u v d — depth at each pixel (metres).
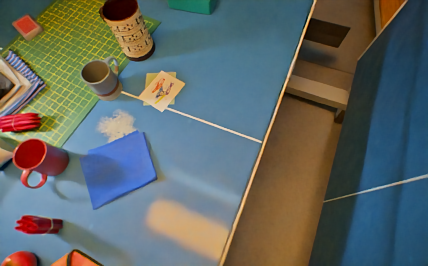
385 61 0.893
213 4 0.861
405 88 0.690
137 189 0.647
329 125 1.496
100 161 0.678
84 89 0.776
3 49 0.859
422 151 0.529
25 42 0.866
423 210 0.466
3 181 0.676
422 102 0.591
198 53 0.808
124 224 0.615
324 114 1.525
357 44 1.715
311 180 1.376
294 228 1.286
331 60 1.676
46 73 0.808
